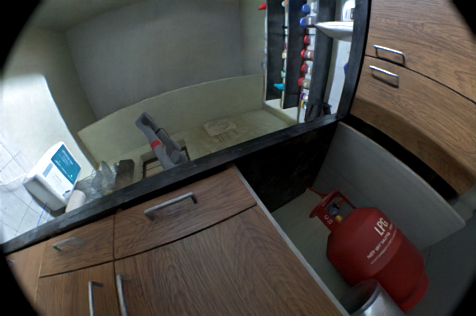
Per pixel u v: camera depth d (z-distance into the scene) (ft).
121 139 4.520
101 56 3.407
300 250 2.329
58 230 0.608
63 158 1.959
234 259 0.753
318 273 1.938
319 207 1.768
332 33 1.660
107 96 4.591
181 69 5.898
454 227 0.540
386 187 1.601
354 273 1.063
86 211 0.828
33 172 1.010
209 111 5.954
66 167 2.024
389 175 1.522
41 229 0.514
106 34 2.966
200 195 1.122
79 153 3.206
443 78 0.512
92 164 3.918
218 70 6.845
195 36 5.166
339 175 2.486
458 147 0.545
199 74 6.507
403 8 0.491
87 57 3.002
